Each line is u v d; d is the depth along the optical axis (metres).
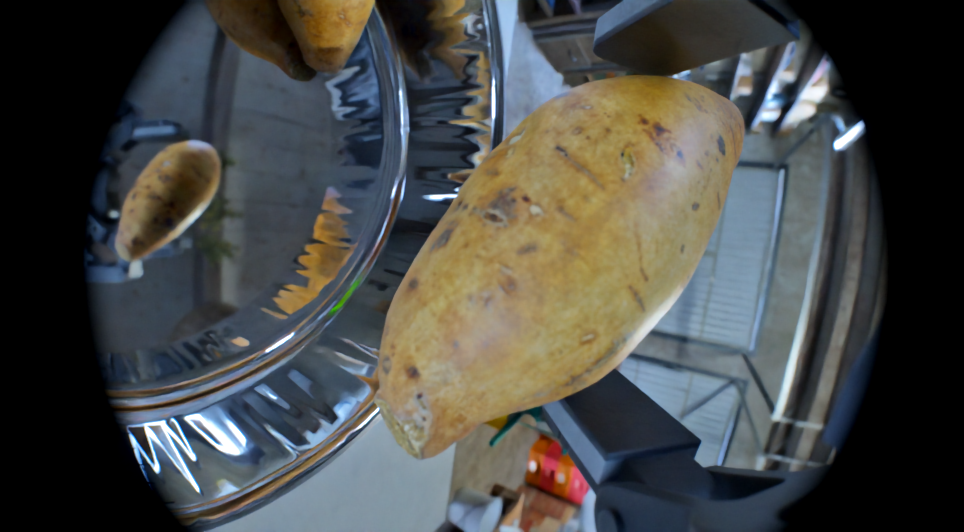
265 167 0.150
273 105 0.148
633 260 0.055
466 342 0.055
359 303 0.189
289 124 0.156
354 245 0.201
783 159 3.632
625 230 0.055
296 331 0.175
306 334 0.177
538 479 3.428
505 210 0.058
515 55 1.972
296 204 0.167
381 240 0.210
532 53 2.150
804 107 2.891
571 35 1.979
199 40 0.115
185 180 0.123
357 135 0.191
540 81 2.312
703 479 0.053
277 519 0.179
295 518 0.191
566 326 0.053
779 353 3.981
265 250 0.157
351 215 0.196
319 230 0.180
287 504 0.185
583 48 2.167
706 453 4.483
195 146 0.124
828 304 3.445
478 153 0.188
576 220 0.055
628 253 0.055
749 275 4.180
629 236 0.055
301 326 0.177
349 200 0.193
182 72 0.113
